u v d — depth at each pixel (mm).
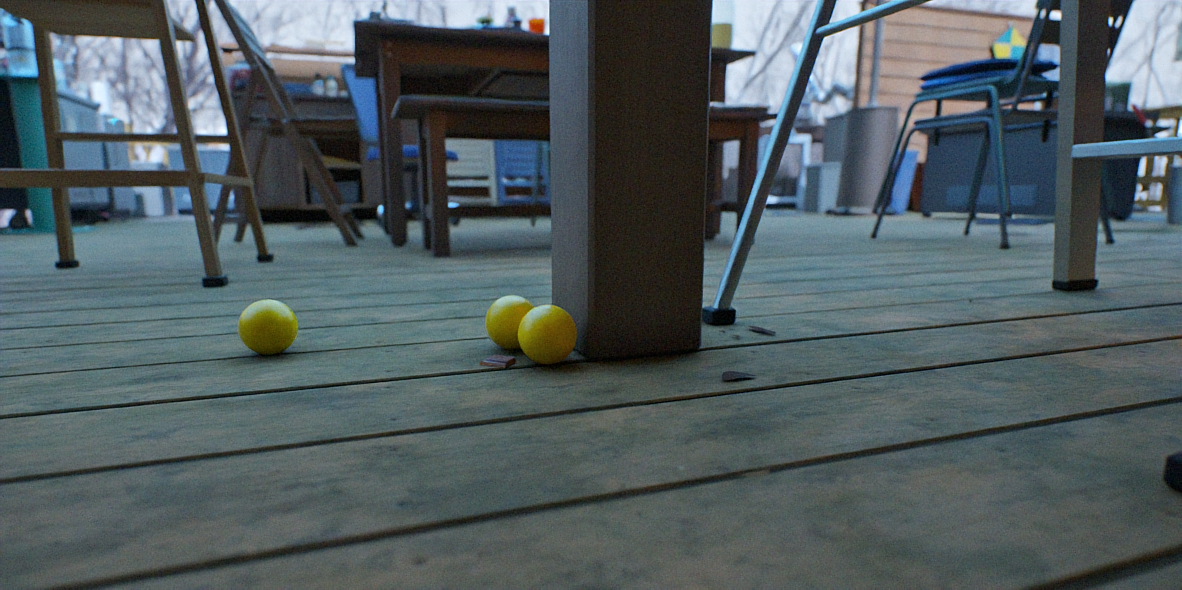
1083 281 1108
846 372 616
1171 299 1009
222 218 2184
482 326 850
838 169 5532
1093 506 349
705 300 1046
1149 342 739
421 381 598
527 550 311
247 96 2136
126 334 821
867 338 759
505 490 375
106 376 622
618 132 621
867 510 347
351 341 768
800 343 737
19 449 443
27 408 528
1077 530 325
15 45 3298
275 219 4780
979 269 1432
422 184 2036
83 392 571
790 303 1008
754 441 446
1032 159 3716
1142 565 298
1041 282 1217
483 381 596
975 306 963
